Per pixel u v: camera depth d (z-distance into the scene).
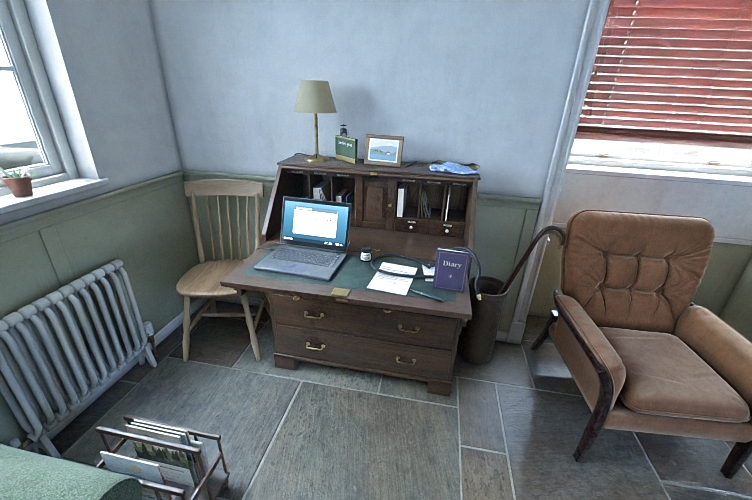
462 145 1.785
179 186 2.113
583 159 2.141
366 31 1.651
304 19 1.677
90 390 1.568
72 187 1.471
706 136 1.795
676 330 1.702
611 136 1.878
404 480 1.399
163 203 2.002
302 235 1.517
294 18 1.683
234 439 1.534
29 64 1.381
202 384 1.808
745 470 1.475
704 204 1.983
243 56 1.799
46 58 1.410
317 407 1.706
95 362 1.672
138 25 1.722
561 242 1.693
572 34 1.511
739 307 2.105
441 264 1.234
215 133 2.003
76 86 1.462
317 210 1.491
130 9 1.669
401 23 1.611
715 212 1.990
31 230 1.339
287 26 1.703
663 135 1.832
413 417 1.673
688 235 1.603
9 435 1.339
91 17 1.490
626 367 1.426
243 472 1.404
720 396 1.299
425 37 1.617
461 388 1.847
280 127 1.919
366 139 1.707
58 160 1.538
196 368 1.908
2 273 1.264
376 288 1.264
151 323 1.890
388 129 1.819
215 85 1.888
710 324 1.550
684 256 1.636
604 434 1.619
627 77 1.760
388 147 1.685
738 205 1.953
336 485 1.372
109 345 1.688
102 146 1.609
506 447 1.548
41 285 1.401
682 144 1.850
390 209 1.736
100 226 1.630
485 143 1.761
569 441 1.581
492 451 1.529
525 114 1.674
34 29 1.368
